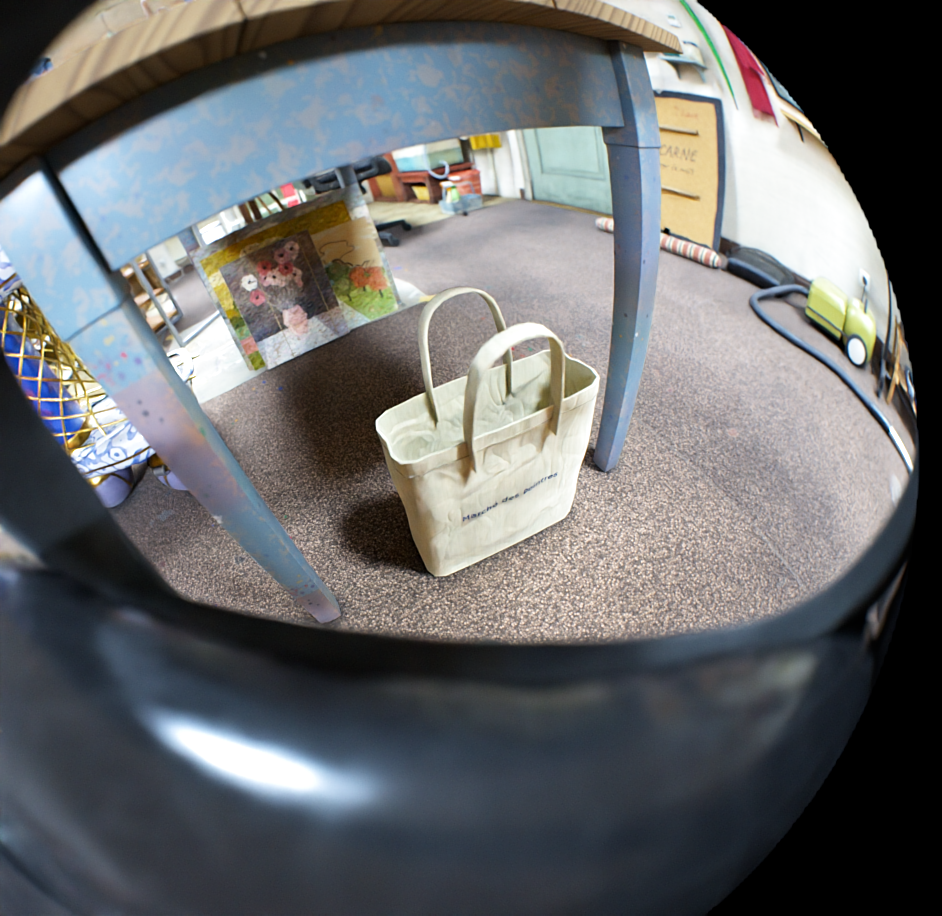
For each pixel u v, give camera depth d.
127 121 0.172
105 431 0.896
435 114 0.219
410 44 0.174
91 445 0.846
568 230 1.542
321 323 1.318
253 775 0.062
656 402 0.681
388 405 0.992
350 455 0.910
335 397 1.097
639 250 0.333
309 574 0.533
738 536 0.418
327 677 0.099
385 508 0.768
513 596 0.552
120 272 0.265
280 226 1.149
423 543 0.563
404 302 1.404
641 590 0.461
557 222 1.667
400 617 0.599
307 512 0.831
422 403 0.509
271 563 0.481
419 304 1.355
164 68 0.138
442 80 0.199
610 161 0.288
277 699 0.084
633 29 0.106
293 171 0.231
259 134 0.207
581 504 0.609
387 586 0.648
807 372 0.490
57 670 0.086
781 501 0.395
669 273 1.013
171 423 0.318
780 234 0.616
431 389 0.486
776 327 0.612
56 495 0.156
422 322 0.441
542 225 1.679
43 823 0.053
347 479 0.859
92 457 0.848
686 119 0.707
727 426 0.555
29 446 0.139
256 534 0.438
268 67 0.173
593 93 0.206
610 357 0.491
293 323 1.296
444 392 0.506
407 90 0.202
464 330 1.131
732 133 0.534
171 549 0.892
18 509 0.135
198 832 0.051
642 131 0.221
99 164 0.185
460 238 1.816
